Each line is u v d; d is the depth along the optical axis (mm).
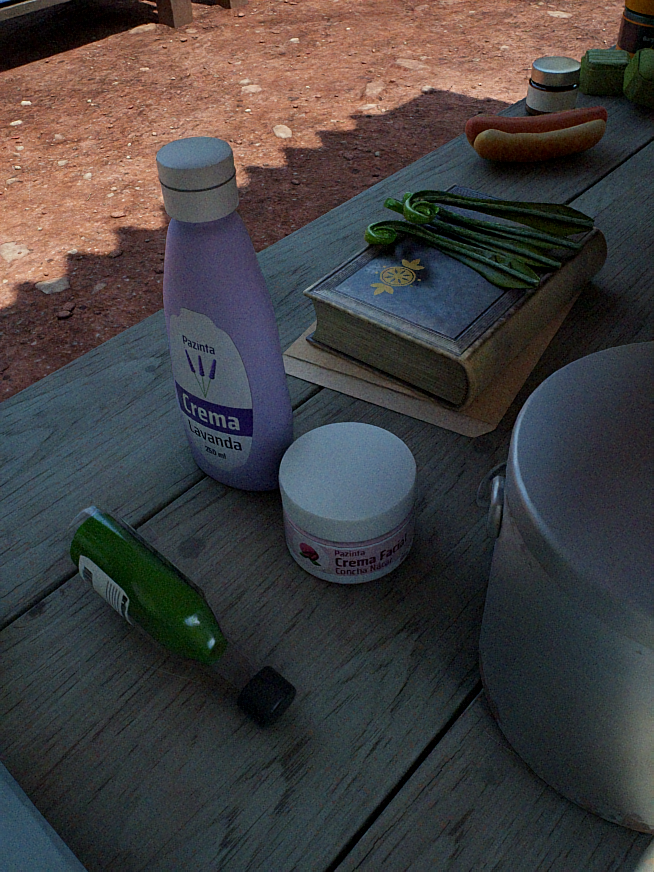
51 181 1276
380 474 383
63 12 1930
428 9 1834
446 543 415
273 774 332
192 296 366
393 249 544
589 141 709
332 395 503
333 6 1883
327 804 322
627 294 570
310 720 348
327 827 316
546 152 706
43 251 1116
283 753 338
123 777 333
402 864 305
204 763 336
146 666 370
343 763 334
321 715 350
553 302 520
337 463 390
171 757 339
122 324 986
